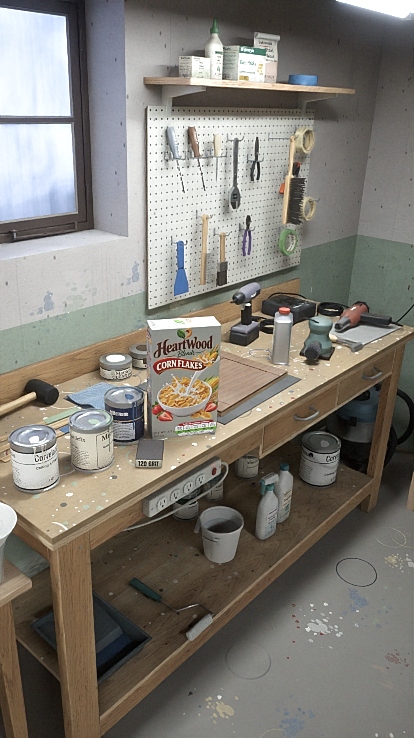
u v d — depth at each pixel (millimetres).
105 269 1972
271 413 1815
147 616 1985
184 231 2167
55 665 1804
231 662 2071
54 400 1807
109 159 1958
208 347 1581
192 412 1648
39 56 1786
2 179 1813
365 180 3083
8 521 1304
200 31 1976
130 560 2220
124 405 1567
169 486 1550
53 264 1814
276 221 2574
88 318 1980
